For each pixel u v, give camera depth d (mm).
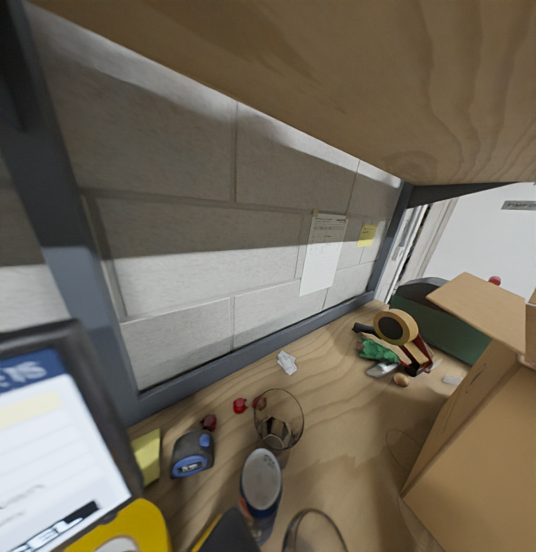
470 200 1452
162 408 373
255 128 329
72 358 116
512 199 1288
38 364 107
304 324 607
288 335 570
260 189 379
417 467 283
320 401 416
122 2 136
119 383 299
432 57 158
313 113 265
